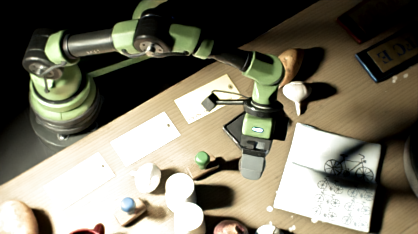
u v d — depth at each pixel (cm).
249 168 124.8
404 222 139.8
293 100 149.2
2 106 159.7
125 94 160.9
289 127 148.9
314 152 145.2
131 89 161.4
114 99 160.3
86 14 257.5
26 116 158.5
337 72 154.6
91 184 143.3
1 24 255.8
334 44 157.8
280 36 158.7
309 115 150.1
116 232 139.1
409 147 141.9
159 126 148.9
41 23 255.9
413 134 142.8
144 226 139.6
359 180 142.8
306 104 151.3
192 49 116.7
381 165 145.1
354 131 148.5
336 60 156.0
